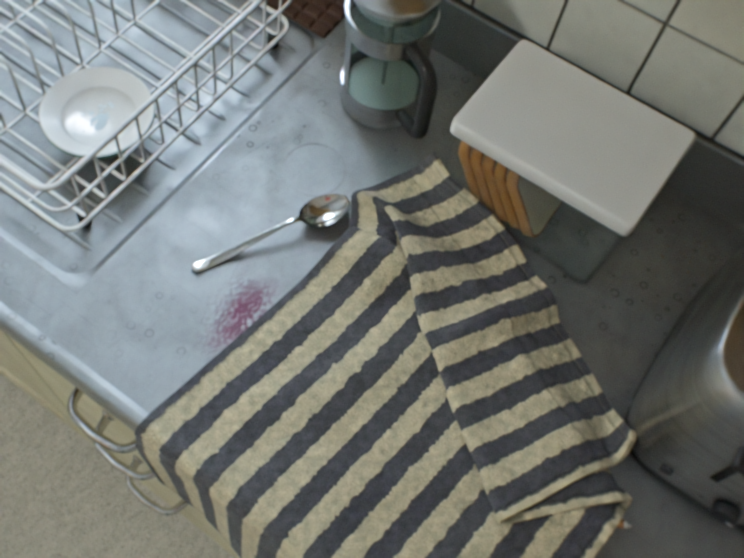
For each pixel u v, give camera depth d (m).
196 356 0.837
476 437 0.796
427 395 0.827
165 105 0.981
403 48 0.855
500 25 0.944
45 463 1.674
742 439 0.671
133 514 1.640
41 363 1.078
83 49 1.010
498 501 0.764
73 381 0.830
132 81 0.935
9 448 1.683
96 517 1.633
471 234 0.915
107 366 0.826
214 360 0.830
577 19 0.874
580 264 0.911
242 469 0.781
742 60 0.796
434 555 0.759
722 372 0.658
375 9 0.815
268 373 0.827
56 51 0.921
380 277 0.870
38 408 1.723
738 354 0.662
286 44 1.030
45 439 1.695
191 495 0.899
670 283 0.907
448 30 0.992
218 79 1.002
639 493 0.802
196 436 0.795
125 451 0.900
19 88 0.978
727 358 0.661
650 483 0.807
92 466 1.676
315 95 0.993
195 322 0.853
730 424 0.668
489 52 0.978
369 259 0.869
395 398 0.825
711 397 0.668
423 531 0.768
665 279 0.909
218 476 0.776
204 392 0.815
